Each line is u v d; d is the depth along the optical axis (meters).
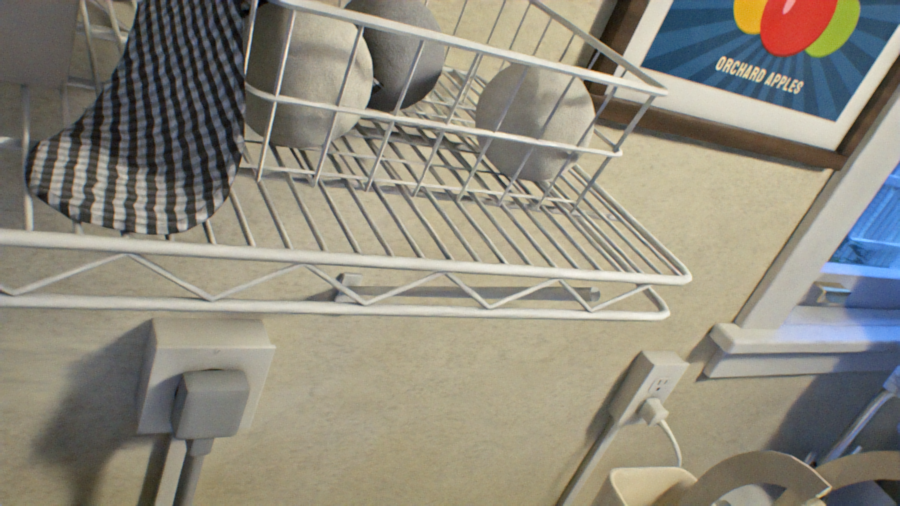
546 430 1.057
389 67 0.431
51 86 0.350
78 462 0.731
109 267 0.622
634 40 0.702
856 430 1.347
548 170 0.438
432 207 0.730
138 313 0.660
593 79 0.389
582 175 0.537
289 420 0.822
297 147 0.375
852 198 1.003
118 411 0.715
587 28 0.682
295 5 0.296
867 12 0.814
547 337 0.930
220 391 0.652
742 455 0.601
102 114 0.332
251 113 0.353
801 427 1.437
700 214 0.914
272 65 0.338
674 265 0.462
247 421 0.732
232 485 0.846
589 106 0.436
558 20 0.503
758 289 1.063
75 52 0.515
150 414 0.674
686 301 1.013
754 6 0.740
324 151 0.351
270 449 0.837
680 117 0.774
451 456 0.995
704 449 1.312
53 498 0.745
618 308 0.957
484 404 0.957
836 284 1.256
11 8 0.324
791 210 0.991
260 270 0.688
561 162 0.436
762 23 0.758
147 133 0.326
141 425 0.678
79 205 0.278
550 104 0.419
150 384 0.654
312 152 0.638
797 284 1.075
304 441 0.853
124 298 0.292
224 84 0.313
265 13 0.346
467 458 1.014
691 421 1.228
